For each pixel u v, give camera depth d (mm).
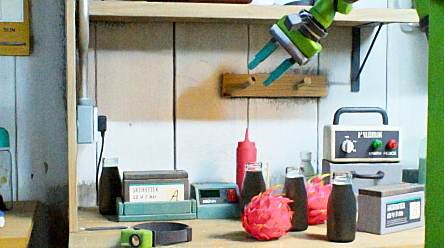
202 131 1861
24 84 1760
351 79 1936
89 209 1761
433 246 794
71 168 1463
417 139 1989
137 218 1597
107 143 1812
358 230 1497
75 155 1463
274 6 1608
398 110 1971
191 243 1379
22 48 1743
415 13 1680
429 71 786
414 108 1981
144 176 1609
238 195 1657
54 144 1785
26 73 1759
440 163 783
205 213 1628
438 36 777
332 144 1708
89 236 1441
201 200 1632
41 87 1769
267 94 1868
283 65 1373
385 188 1484
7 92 1753
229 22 1820
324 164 1774
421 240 1404
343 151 1708
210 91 1858
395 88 1965
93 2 1525
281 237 1435
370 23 1801
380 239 1414
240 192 1752
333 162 1721
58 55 1772
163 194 1620
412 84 1974
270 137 1900
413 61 1970
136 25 1807
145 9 1549
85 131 1669
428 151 792
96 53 1792
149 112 1829
